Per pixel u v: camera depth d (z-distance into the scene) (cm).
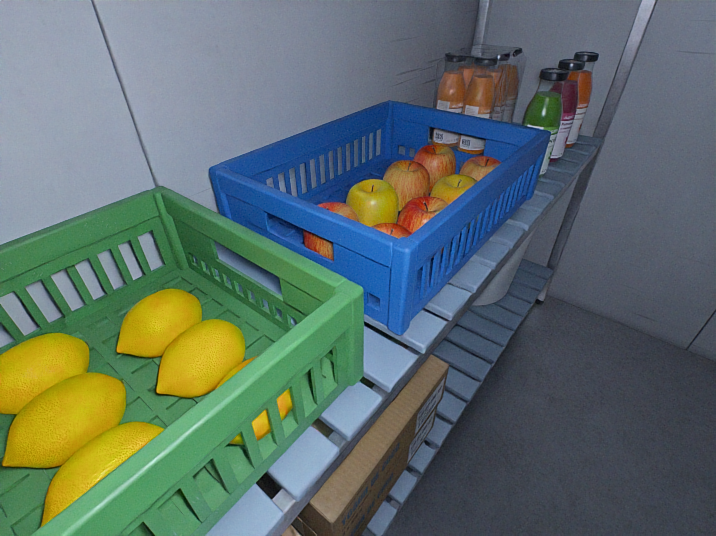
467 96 76.6
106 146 45.4
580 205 106.8
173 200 42.5
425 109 68.8
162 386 32.1
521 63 99.4
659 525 73.9
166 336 36.2
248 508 28.8
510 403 94.9
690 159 87.5
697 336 104.2
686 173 89.1
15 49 36.4
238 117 57.5
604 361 104.7
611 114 87.3
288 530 42.2
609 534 72.8
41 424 27.4
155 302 36.6
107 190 47.2
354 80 74.1
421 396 58.1
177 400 35.0
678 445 86.1
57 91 40.0
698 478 80.6
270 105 61.2
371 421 37.5
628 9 82.1
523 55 98.3
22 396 31.2
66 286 47.7
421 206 50.4
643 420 91.0
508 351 107.7
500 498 77.9
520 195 60.7
